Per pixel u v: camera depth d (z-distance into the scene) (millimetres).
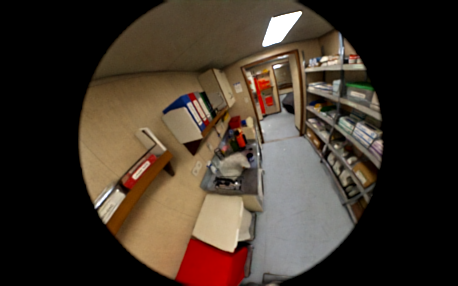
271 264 515
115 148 295
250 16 340
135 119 417
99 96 214
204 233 520
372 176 328
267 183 1494
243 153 1135
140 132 365
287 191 1214
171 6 142
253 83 2849
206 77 1100
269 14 329
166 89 660
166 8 140
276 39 758
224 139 1569
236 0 202
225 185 777
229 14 295
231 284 240
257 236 861
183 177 698
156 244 302
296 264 413
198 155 938
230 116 2162
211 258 351
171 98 710
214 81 1120
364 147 405
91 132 188
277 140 2306
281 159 1779
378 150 271
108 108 266
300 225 749
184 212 594
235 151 1227
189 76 974
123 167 317
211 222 589
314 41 788
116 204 162
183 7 169
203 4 188
